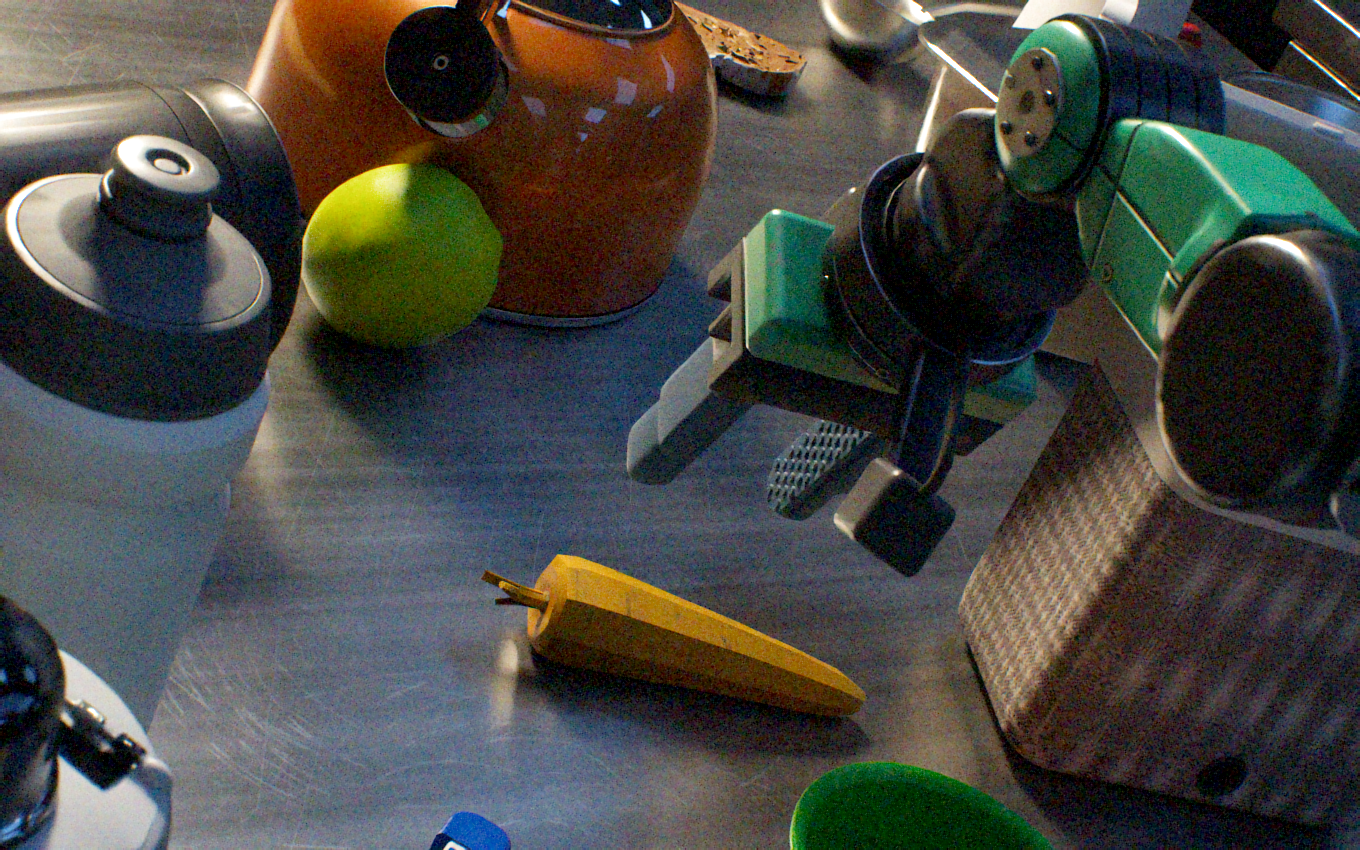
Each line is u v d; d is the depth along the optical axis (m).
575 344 0.917
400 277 0.814
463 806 0.671
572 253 0.897
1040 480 0.815
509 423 0.850
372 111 0.869
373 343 0.839
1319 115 1.376
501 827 0.671
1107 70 0.490
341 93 0.875
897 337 0.549
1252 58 3.823
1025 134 0.502
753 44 1.223
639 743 0.729
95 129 0.702
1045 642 0.784
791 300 0.564
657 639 0.739
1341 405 0.408
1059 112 0.494
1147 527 0.747
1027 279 0.536
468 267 0.823
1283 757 0.807
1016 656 0.800
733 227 1.064
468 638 0.737
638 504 0.841
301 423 0.796
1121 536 0.756
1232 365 0.429
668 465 0.637
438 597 0.748
